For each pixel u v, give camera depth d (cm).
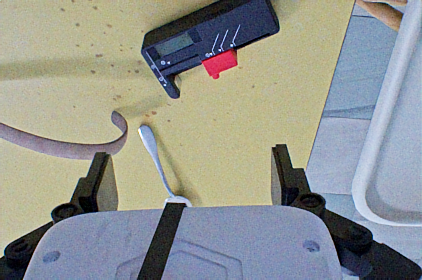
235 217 17.0
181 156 48.6
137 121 45.9
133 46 40.8
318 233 16.3
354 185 50.2
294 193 20.7
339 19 39.1
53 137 47.2
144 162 49.1
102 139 47.3
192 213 17.3
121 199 52.6
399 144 46.9
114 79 42.9
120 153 48.4
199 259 15.4
